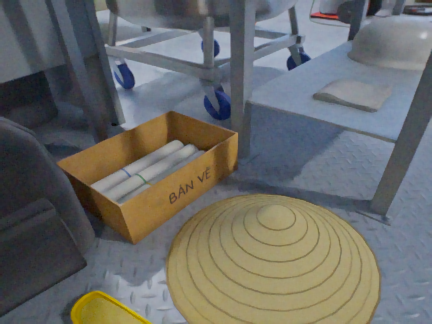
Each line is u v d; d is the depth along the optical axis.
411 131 0.575
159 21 1.009
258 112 1.186
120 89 1.422
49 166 0.512
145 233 0.694
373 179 0.836
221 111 1.098
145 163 0.861
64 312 0.556
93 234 0.664
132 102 1.300
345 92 0.782
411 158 0.603
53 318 0.547
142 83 1.474
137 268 0.633
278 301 0.499
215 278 0.542
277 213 0.532
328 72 0.941
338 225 0.649
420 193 0.783
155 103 1.285
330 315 0.501
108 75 0.984
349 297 0.525
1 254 0.463
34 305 0.569
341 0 2.409
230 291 0.522
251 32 0.701
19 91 1.043
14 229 0.458
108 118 1.119
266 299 0.502
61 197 0.540
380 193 0.692
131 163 0.860
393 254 0.635
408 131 0.578
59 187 0.533
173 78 1.515
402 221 0.709
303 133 1.046
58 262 0.549
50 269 0.543
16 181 0.460
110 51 1.314
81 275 0.622
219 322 0.513
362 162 0.901
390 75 0.909
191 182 0.744
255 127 1.091
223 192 0.814
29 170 0.473
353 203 0.764
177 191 0.717
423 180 0.824
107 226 0.730
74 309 0.538
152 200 0.663
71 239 0.552
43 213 0.479
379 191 0.691
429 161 0.893
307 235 0.539
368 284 0.559
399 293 0.563
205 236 0.614
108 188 0.790
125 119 1.176
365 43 0.983
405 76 0.900
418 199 0.766
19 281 0.505
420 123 0.556
